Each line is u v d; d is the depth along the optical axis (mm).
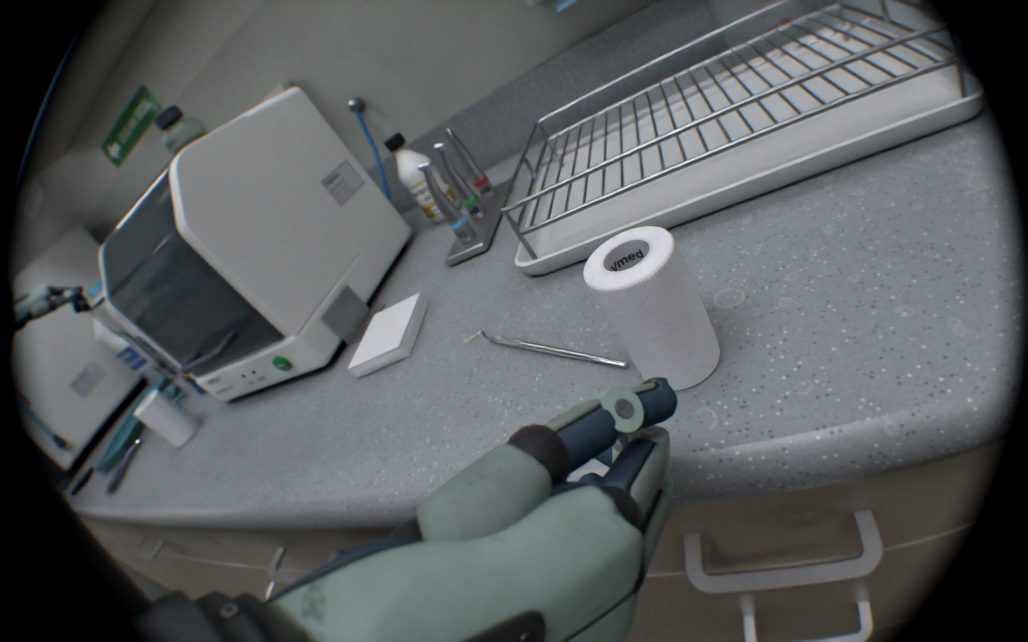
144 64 743
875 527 218
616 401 130
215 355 439
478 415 293
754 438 185
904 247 208
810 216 263
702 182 352
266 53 705
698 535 271
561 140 654
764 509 241
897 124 249
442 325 416
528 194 426
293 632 72
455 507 97
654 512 132
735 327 234
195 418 621
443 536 93
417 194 639
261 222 450
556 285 361
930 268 191
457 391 325
